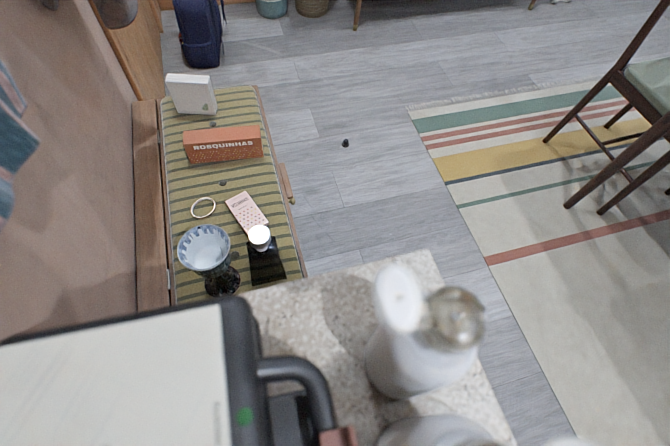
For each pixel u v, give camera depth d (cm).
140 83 129.5
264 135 104.4
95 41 91.9
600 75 199.4
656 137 114.5
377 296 19.4
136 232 89.6
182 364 25.2
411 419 27.7
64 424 23.0
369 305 37.9
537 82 193.7
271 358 27.6
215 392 24.4
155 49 172.3
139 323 26.4
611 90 193.3
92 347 25.4
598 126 179.1
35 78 59.7
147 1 178.5
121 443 22.7
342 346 35.7
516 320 128.2
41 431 22.8
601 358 123.2
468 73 194.2
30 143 36.8
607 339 126.6
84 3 89.9
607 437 111.5
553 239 145.5
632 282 138.0
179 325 26.4
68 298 55.6
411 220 146.6
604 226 150.0
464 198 153.0
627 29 223.6
